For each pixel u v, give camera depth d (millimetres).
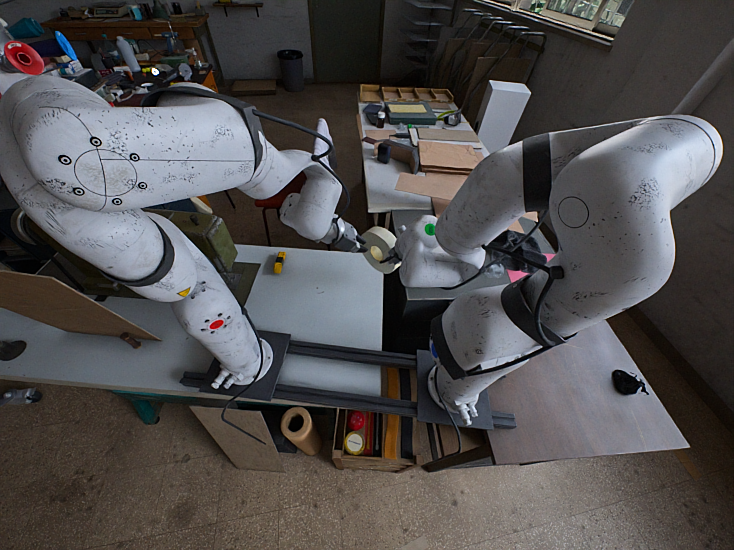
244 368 626
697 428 1380
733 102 1242
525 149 303
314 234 533
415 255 536
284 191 1751
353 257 993
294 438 850
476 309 333
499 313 322
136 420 1294
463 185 353
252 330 611
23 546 1001
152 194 246
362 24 3964
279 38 3922
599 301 253
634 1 1570
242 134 276
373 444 863
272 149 391
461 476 1216
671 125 224
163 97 289
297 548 1045
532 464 1256
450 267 542
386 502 1147
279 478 1182
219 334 491
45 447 1204
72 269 898
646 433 663
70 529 1040
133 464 1185
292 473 1196
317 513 1115
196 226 695
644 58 1454
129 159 218
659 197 186
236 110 271
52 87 218
